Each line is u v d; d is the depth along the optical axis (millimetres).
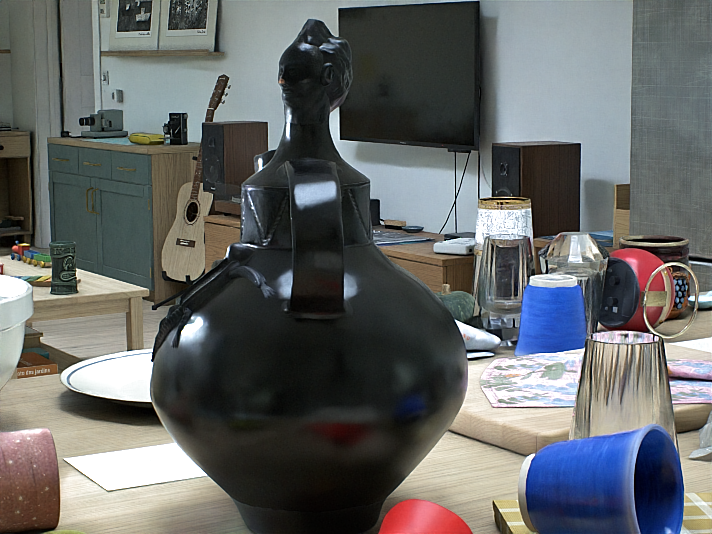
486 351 1675
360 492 1005
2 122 10054
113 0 8624
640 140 4230
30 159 9966
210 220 6774
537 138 5658
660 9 4125
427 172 6261
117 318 7256
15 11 9973
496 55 5821
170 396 996
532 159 5165
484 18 5863
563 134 5534
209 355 974
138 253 7660
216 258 6760
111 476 1187
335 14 6746
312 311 963
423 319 1000
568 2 5453
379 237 5938
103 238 8010
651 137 4193
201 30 7719
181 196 7462
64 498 1134
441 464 1218
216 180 7002
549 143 5240
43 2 9731
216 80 7727
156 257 7548
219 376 966
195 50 7675
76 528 1062
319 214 942
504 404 1321
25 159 9881
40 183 9855
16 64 10036
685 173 4097
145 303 7685
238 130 6982
